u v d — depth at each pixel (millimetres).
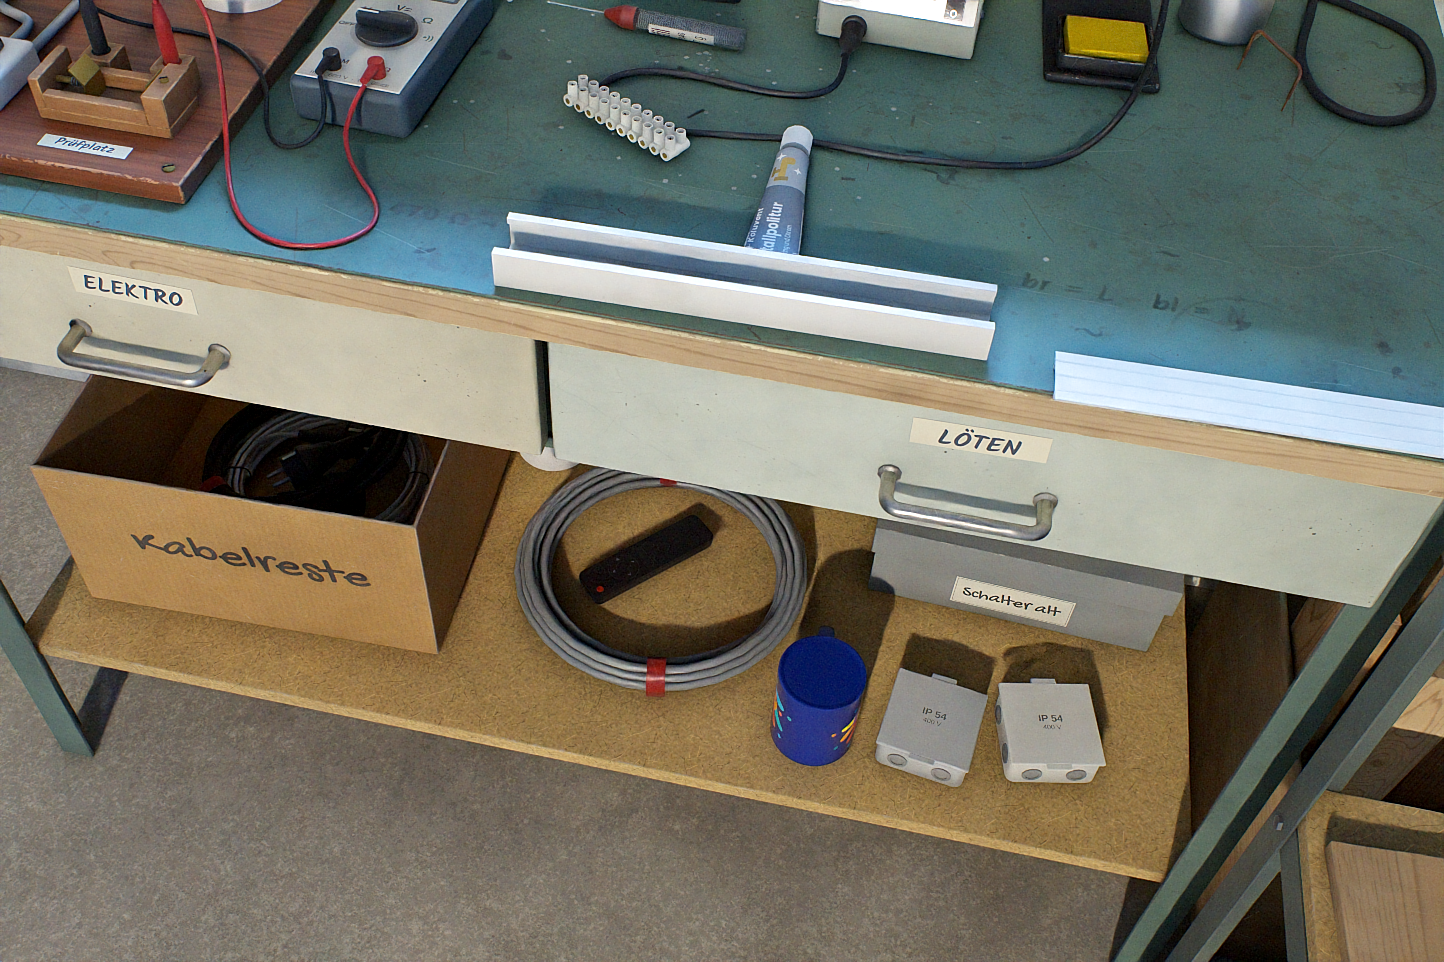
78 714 1547
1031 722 1319
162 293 912
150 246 871
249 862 1443
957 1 1004
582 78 971
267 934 1394
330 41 957
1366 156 986
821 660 1283
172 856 1443
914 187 937
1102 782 1326
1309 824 972
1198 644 1613
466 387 922
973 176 949
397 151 937
